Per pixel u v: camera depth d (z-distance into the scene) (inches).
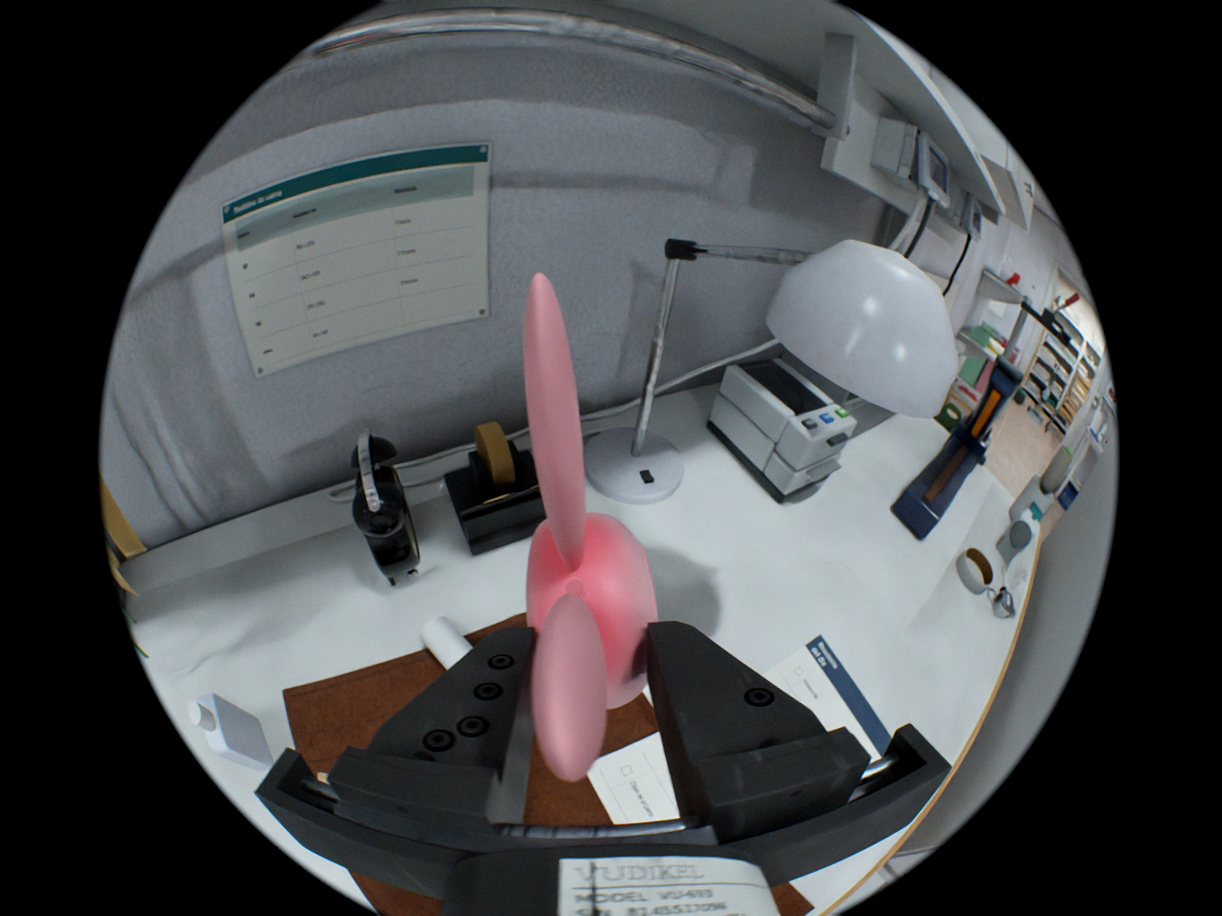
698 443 24.70
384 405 18.69
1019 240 80.82
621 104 14.01
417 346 17.75
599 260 19.72
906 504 20.80
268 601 13.27
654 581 17.43
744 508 21.17
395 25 2.98
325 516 17.32
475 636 14.46
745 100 15.86
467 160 13.01
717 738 2.98
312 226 11.27
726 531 19.90
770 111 16.87
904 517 21.08
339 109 8.53
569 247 18.40
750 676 3.88
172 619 10.20
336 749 9.71
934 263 39.90
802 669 14.52
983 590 16.97
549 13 4.09
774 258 10.06
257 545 15.11
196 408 12.04
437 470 20.66
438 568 16.50
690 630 5.02
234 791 5.88
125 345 7.03
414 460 20.55
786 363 25.42
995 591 17.47
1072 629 9.00
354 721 10.78
